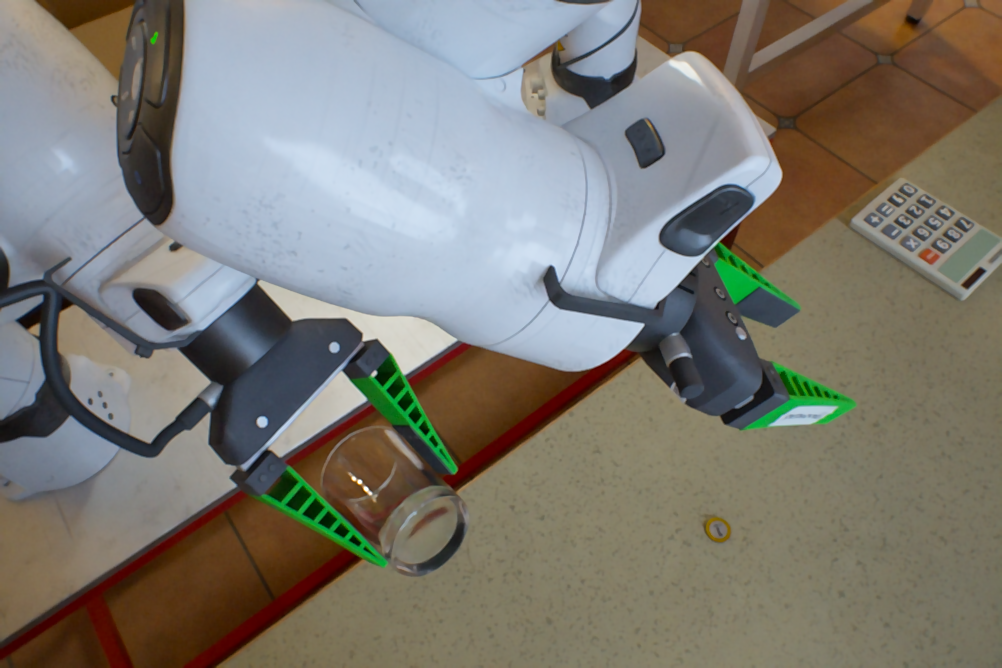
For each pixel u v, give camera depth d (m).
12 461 0.747
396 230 0.194
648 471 0.676
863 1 1.927
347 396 0.851
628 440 0.694
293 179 0.177
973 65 2.105
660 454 0.685
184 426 0.352
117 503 0.789
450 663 0.592
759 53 1.823
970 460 0.671
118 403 0.834
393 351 0.883
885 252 0.808
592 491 0.668
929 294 0.775
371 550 0.400
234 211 0.179
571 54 0.926
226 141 0.169
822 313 0.766
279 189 0.177
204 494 0.791
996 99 0.939
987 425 0.690
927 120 1.986
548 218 0.222
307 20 0.180
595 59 0.917
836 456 0.678
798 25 2.236
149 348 0.325
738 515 0.651
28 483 0.782
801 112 2.023
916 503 0.651
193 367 0.881
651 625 0.602
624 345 0.260
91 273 0.313
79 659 1.301
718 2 2.315
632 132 0.243
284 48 0.173
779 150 1.942
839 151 1.933
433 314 0.234
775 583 0.617
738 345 0.293
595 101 0.968
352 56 0.183
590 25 0.876
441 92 0.199
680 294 0.284
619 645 0.595
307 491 0.381
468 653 0.596
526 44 0.224
